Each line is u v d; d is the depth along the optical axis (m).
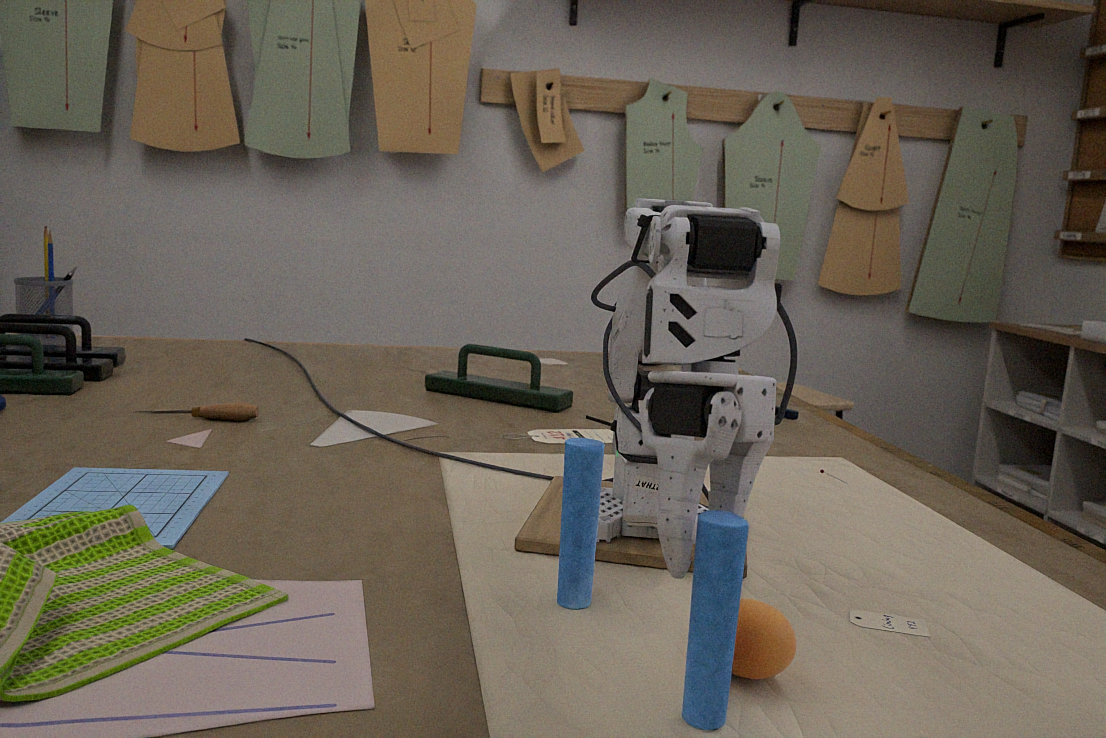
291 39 2.604
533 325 2.947
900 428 3.224
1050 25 3.055
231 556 0.640
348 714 0.454
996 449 3.001
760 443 0.472
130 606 0.546
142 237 2.710
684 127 2.841
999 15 2.903
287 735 0.433
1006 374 2.959
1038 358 2.968
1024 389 2.979
